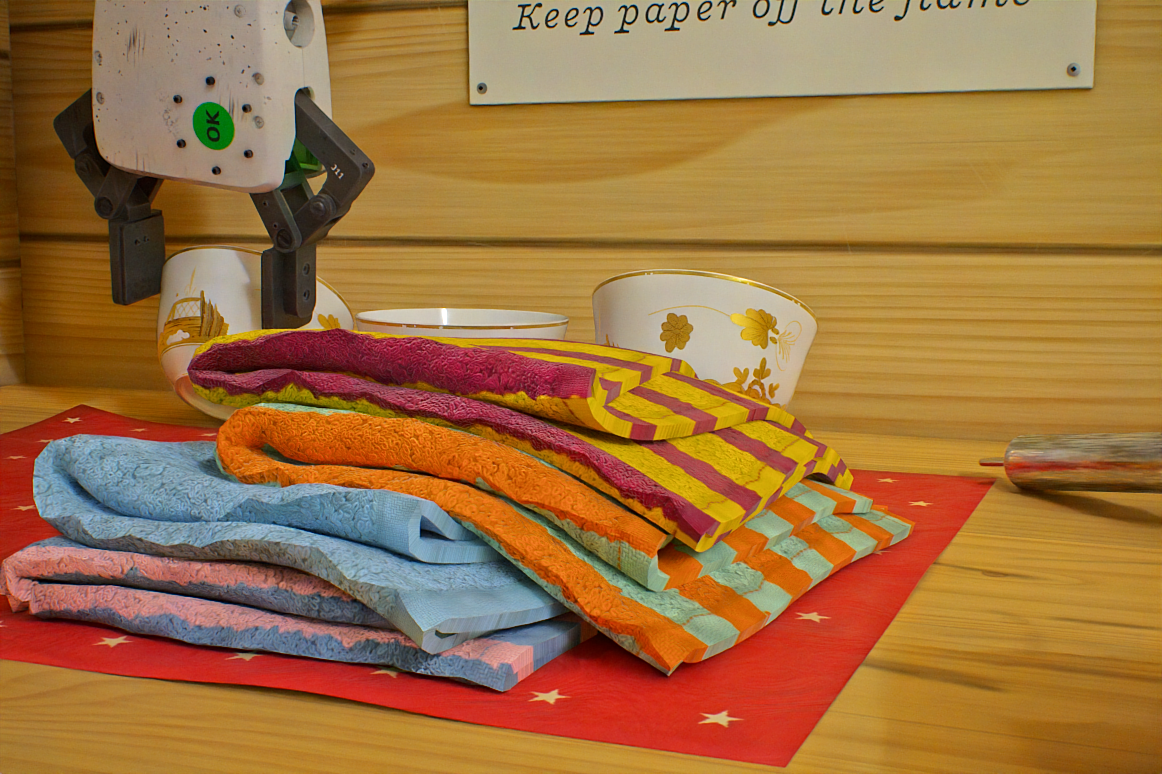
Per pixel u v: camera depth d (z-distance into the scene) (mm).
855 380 720
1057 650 375
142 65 661
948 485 587
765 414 472
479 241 790
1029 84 670
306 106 661
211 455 433
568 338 776
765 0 712
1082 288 675
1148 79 654
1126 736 316
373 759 303
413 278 808
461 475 376
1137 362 669
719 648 362
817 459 472
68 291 901
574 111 760
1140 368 669
